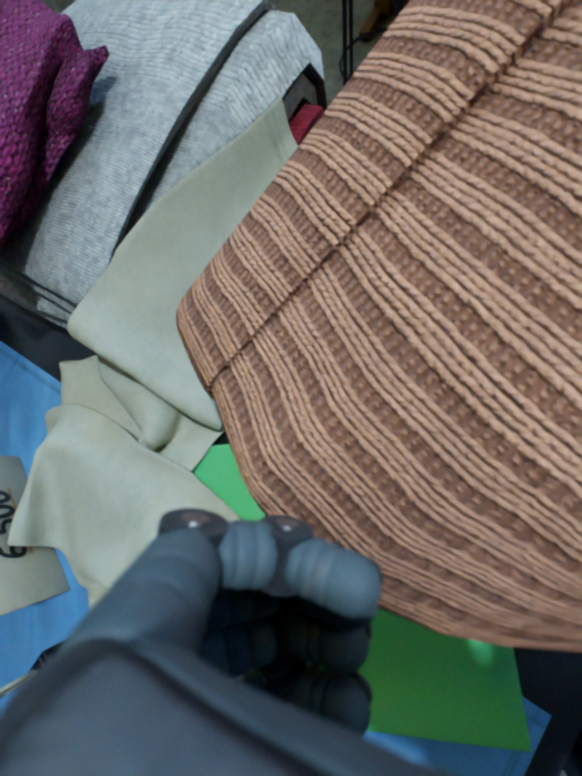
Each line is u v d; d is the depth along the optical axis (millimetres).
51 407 323
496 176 101
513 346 89
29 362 347
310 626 84
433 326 103
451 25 114
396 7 1158
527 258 91
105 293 239
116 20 272
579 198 86
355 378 116
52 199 258
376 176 124
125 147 237
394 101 123
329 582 63
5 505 276
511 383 88
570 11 99
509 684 174
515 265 92
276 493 127
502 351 90
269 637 85
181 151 244
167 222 240
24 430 327
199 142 240
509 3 103
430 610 91
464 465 92
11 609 228
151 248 241
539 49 102
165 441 257
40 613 275
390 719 185
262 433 137
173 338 264
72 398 303
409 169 120
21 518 259
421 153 117
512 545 83
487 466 88
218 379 162
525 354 87
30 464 315
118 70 258
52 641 267
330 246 133
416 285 109
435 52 116
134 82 248
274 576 69
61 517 282
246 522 71
